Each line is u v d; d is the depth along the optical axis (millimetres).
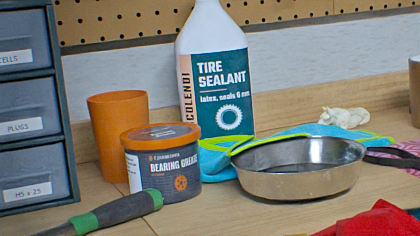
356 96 1190
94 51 1026
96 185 925
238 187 879
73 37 988
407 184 847
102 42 1028
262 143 903
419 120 1073
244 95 993
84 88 1029
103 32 1003
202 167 896
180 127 872
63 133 851
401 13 1219
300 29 1149
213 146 937
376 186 848
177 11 1039
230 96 983
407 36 1232
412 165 895
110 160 919
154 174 825
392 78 1211
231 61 974
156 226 773
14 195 833
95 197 879
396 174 885
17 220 820
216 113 983
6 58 803
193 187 849
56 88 843
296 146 913
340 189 802
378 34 1208
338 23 1175
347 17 1179
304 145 913
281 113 1140
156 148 814
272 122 1136
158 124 892
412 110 1085
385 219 539
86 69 1026
